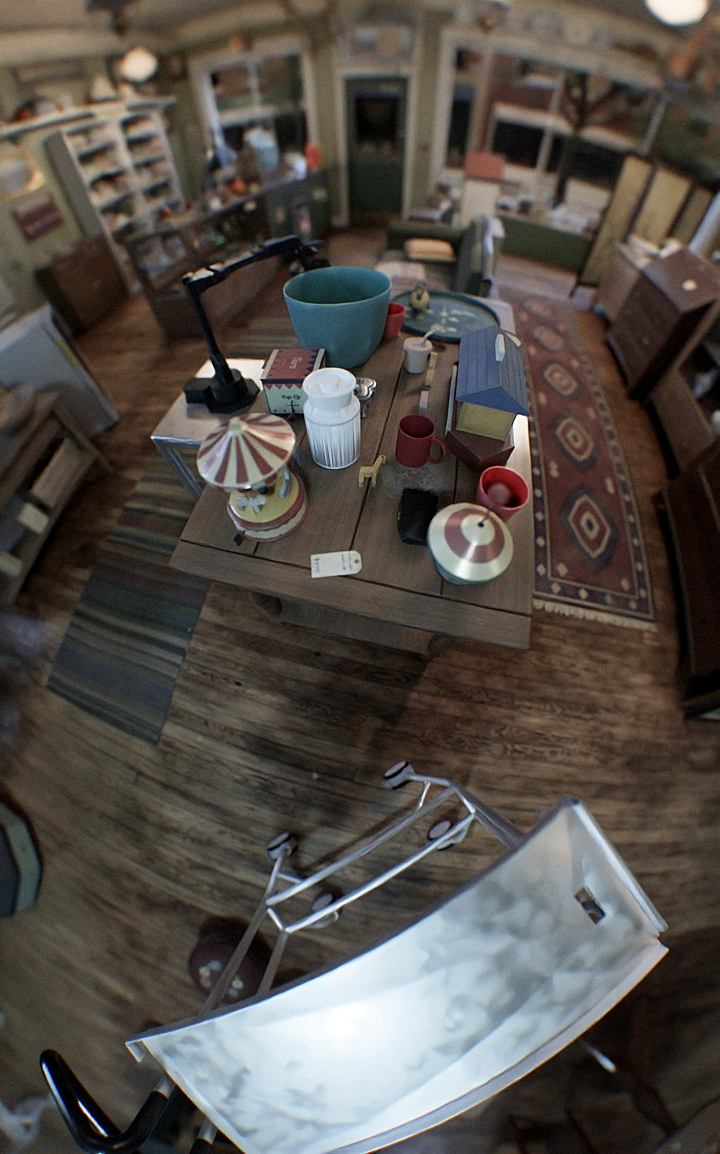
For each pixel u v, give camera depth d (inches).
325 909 29.50
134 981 29.33
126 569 59.47
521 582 25.12
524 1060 7.48
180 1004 28.32
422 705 49.20
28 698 49.02
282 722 48.62
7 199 53.56
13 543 54.38
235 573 26.01
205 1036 8.64
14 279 73.51
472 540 20.62
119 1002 27.00
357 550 26.53
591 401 77.22
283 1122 5.97
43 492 54.43
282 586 25.48
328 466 29.43
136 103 63.49
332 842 41.23
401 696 49.86
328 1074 7.82
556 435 71.13
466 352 28.17
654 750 43.23
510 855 12.58
